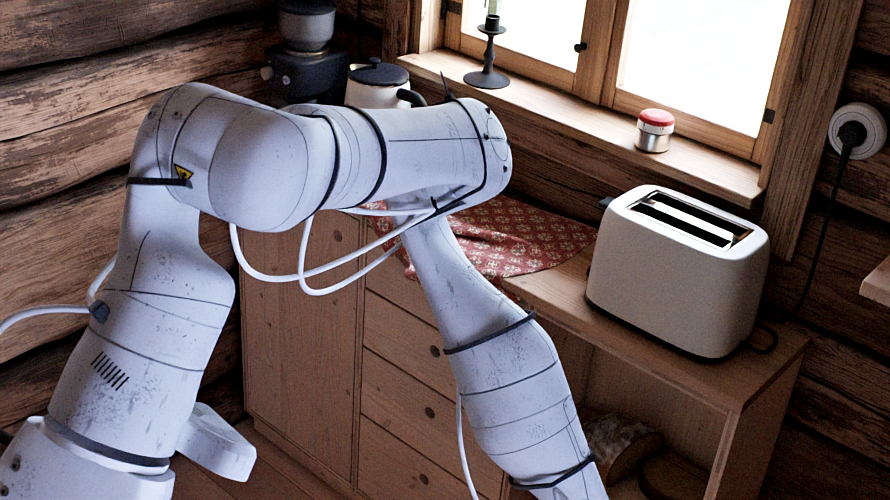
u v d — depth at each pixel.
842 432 1.698
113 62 1.939
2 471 0.550
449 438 2.034
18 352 2.022
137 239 0.551
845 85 1.512
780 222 1.624
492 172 0.823
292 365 2.339
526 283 1.753
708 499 1.628
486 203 1.994
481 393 0.839
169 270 0.543
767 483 1.851
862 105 1.473
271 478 2.479
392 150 0.694
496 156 0.833
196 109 0.556
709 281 1.516
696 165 1.698
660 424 1.952
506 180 0.854
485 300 0.853
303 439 2.420
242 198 0.541
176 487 2.427
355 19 2.176
